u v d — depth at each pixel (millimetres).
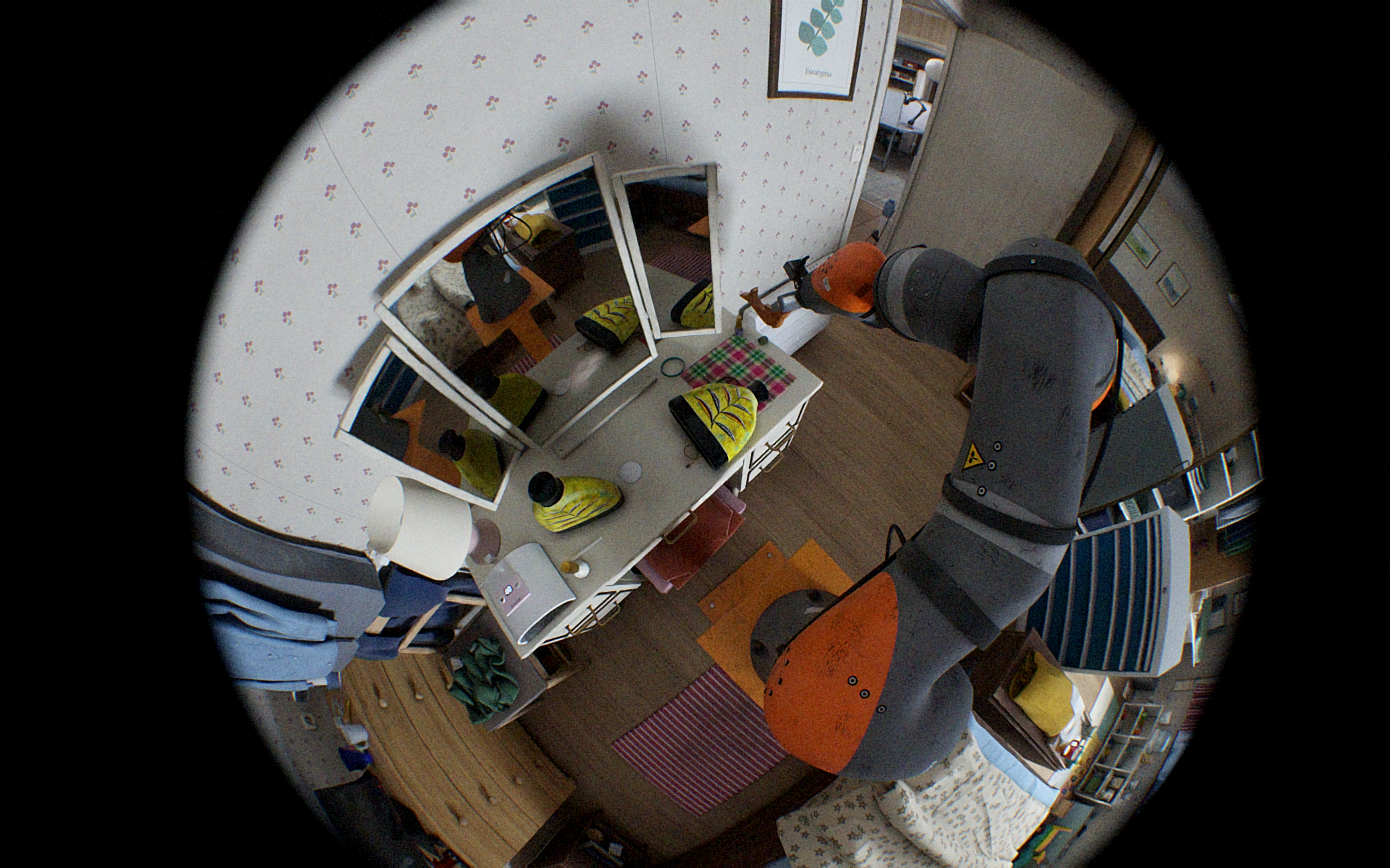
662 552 970
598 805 938
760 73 358
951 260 270
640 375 850
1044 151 457
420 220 239
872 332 1869
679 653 1268
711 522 1011
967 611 172
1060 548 149
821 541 1434
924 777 581
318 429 255
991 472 188
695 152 490
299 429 211
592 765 1038
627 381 844
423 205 226
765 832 762
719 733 1125
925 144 973
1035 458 157
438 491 495
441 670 875
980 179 886
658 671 1237
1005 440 177
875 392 1708
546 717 1122
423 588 624
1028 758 717
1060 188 538
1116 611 557
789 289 1136
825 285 501
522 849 509
